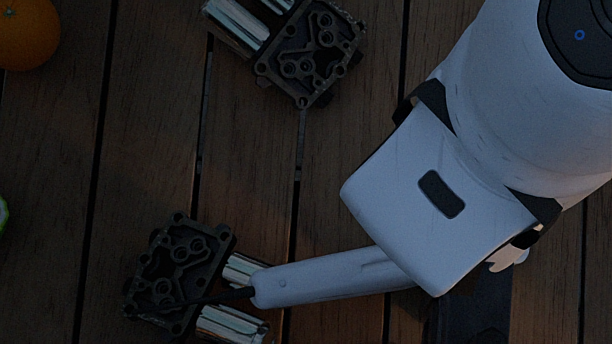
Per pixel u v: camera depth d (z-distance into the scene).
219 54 1.112
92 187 1.083
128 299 1.030
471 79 0.571
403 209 0.624
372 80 1.128
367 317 1.083
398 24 1.142
